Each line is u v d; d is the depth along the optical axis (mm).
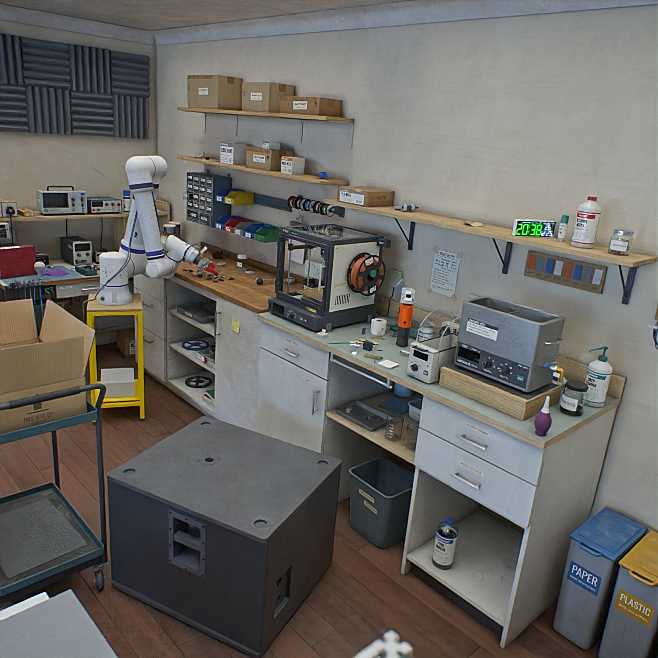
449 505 2738
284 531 2106
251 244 4057
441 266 2930
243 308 3267
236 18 3591
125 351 4720
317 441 2898
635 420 2364
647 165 2187
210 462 2401
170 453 2441
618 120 2236
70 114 4288
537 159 2489
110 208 4420
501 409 2173
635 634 2146
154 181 3496
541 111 2445
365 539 2839
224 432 2641
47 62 4076
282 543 2113
